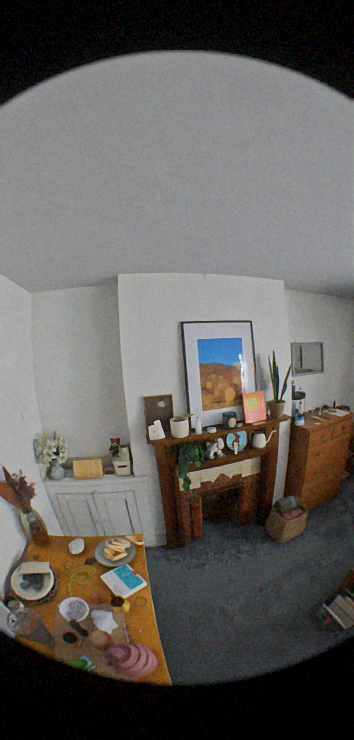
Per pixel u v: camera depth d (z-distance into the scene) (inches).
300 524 62.57
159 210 32.28
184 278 66.53
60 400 68.73
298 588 38.26
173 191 27.17
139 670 8.32
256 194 27.37
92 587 27.38
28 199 21.37
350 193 21.28
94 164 18.72
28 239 32.31
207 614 35.69
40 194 21.34
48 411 67.85
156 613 36.62
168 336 66.42
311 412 88.12
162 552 64.94
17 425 50.55
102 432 72.44
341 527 58.75
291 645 17.78
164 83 7.86
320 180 20.66
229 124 13.62
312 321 89.71
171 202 30.15
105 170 20.38
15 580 21.85
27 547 35.57
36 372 66.34
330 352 93.29
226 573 52.14
